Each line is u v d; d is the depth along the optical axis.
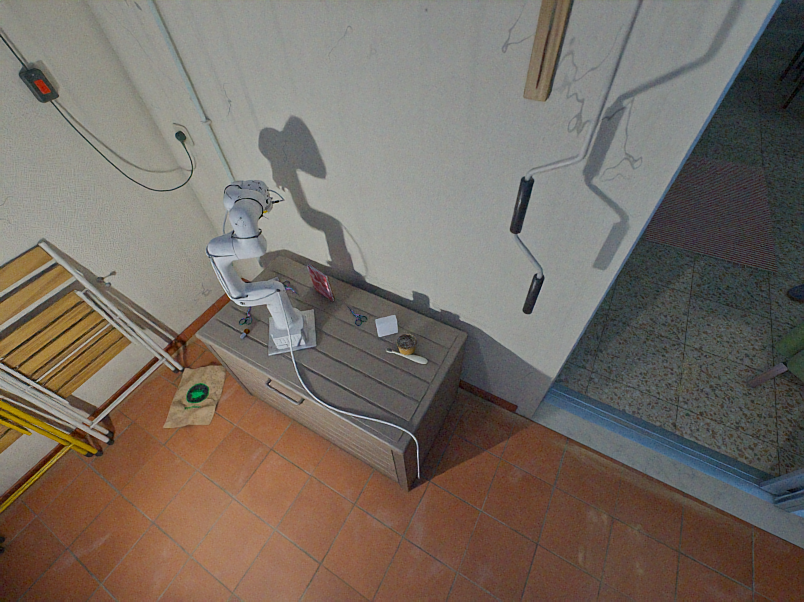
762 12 0.552
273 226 1.722
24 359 1.440
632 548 1.442
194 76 1.274
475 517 1.533
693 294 2.211
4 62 1.167
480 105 0.856
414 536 1.500
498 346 1.492
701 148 3.210
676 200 2.767
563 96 0.759
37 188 1.346
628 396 1.831
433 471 1.653
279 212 1.611
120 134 1.511
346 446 1.597
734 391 1.822
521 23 0.708
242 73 1.154
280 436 1.784
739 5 0.558
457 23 0.762
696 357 1.948
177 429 1.830
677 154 0.730
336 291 1.609
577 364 1.954
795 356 1.632
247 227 1.077
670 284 2.268
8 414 1.443
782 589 1.345
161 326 1.993
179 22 1.137
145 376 1.851
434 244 1.261
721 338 2.013
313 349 1.429
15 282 1.365
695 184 2.880
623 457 1.653
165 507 1.610
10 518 1.611
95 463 1.744
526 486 1.597
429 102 0.913
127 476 1.700
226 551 1.497
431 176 1.067
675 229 2.568
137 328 1.759
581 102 0.750
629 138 0.752
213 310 2.255
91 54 1.343
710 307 2.146
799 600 1.324
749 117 3.509
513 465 1.653
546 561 1.429
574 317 1.173
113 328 1.700
